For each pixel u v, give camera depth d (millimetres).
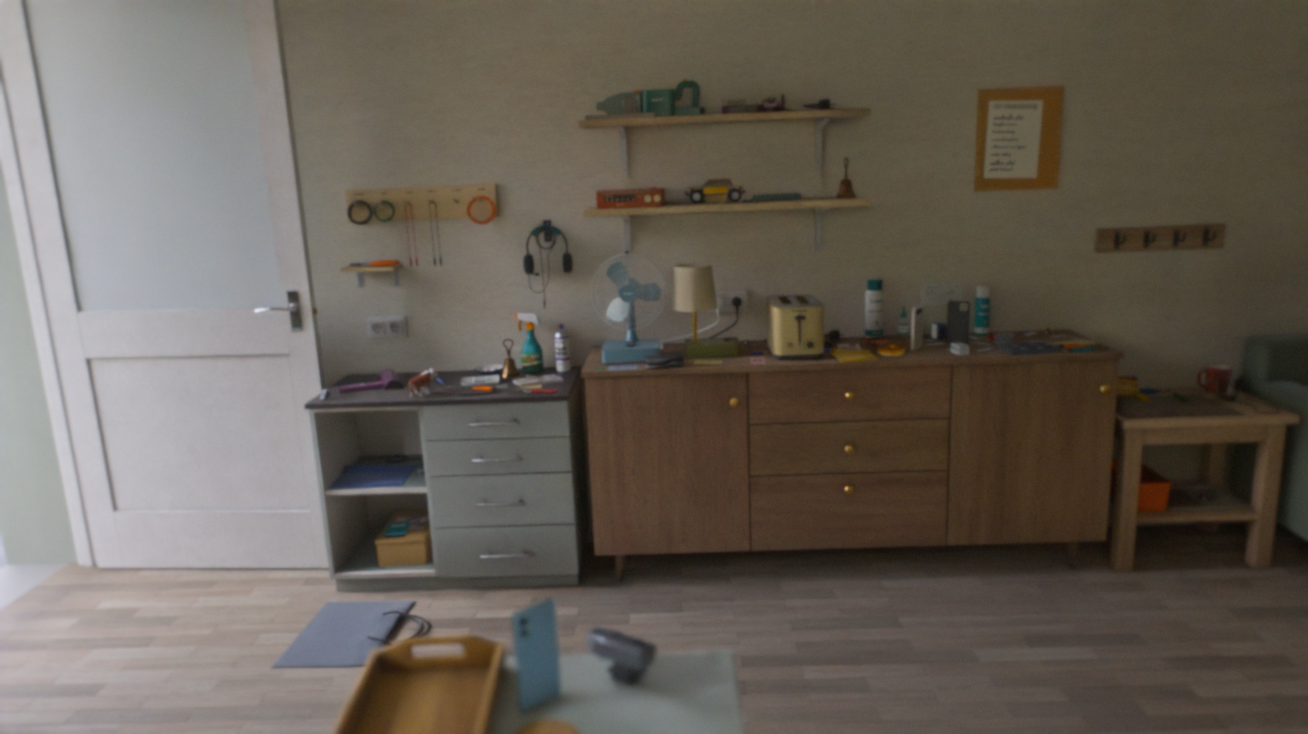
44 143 3281
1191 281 3449
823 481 3194
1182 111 3315
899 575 3317
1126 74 3291
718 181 3289
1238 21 3244
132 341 3421
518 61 3329
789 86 3327
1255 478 3230
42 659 2983
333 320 3557
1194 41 3262
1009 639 2859
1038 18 3257
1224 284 3449
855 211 3420
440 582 3356
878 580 3286
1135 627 2899
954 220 3419
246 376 3426
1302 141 3329
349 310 3547
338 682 2777
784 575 3355
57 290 3403
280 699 2700
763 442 3168
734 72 3320
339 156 3418
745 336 3534
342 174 3433
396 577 3332
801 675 2711
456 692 1415
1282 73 3279
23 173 3358
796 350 3135
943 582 3250
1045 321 3495
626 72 3329
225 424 3477
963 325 3284
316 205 3460
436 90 3358
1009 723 2446
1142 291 3461
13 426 3609
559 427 3171
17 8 3182
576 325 3540
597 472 3206
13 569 3689
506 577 3345
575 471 3303
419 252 3491
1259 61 3272
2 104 3294
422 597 3302
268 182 3238
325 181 3440
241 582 3485
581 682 1444
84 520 3649
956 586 3217
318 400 3208
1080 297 3472
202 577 3543
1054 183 3373
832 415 3141
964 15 3260
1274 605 2997
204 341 3395
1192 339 3497
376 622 3103
